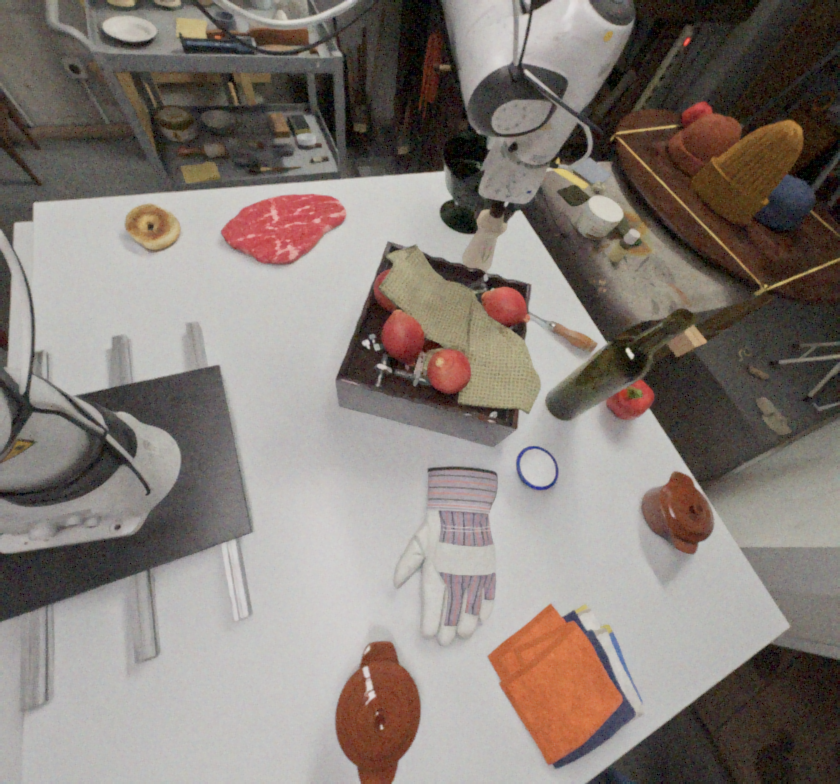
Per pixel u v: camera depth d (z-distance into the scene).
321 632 0.478
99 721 0.407
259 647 0.460
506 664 0.495
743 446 1.709
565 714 0.462
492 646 0.507
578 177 1.078
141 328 0.614
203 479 0.508
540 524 0.593
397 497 0.571
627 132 1.167
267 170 1.271
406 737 0.401
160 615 0.456
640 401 0.656
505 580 0.547
